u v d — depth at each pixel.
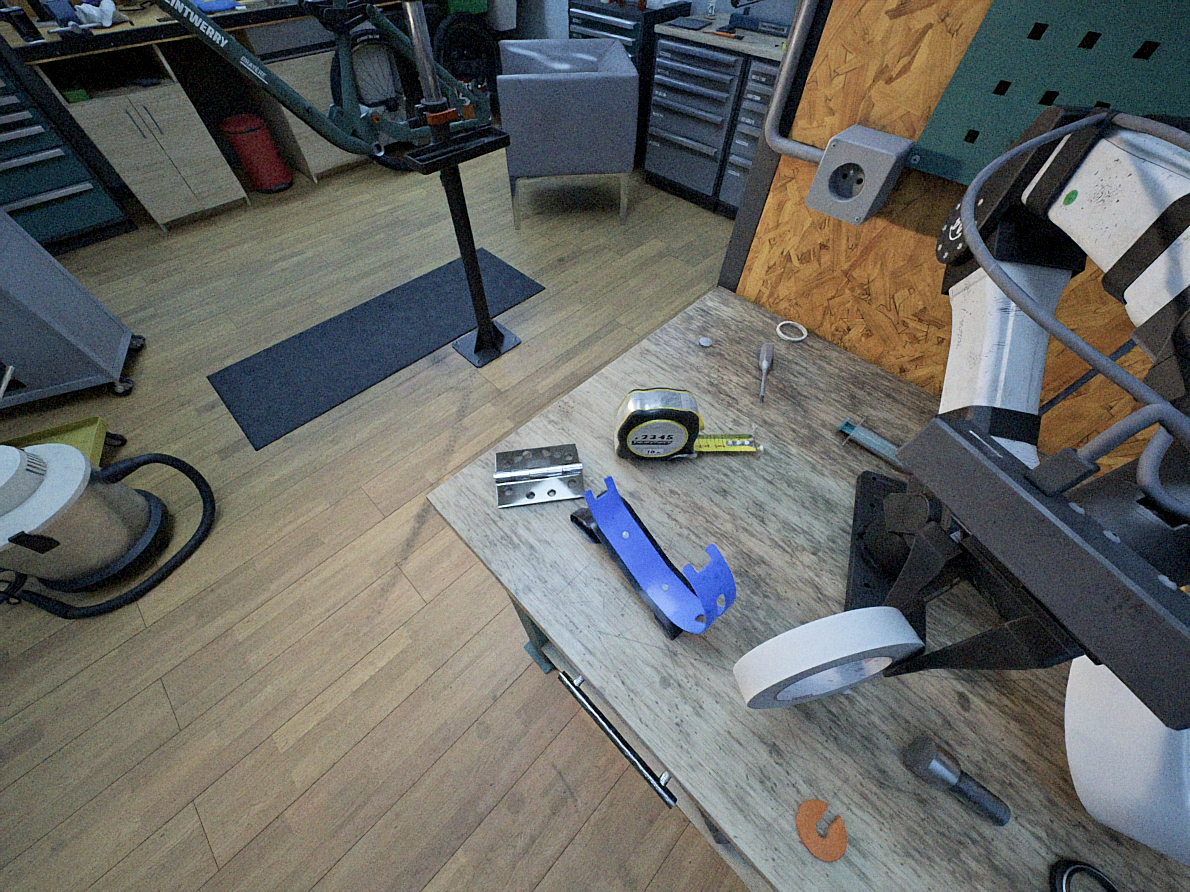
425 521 1.467
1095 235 0.271
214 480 1.557
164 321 2.076
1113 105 0.352
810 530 0.477
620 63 2.157
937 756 0.332
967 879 0.315
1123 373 0.195
